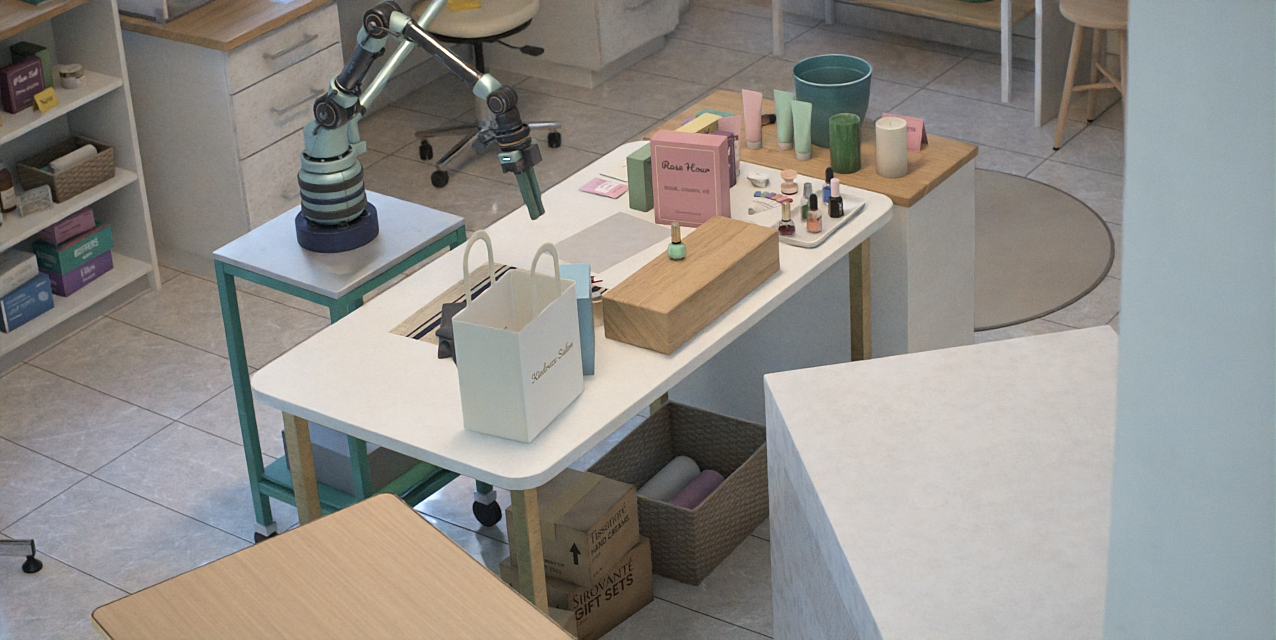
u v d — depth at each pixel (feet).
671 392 18.114
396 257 15.439
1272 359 6.473
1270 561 6.757
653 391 13.737
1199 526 6.869
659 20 24.974
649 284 14.287
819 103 16.533
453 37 21.875
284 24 20.137
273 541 10.742
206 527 17.241
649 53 25.328
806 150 16.563
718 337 14.241
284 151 20.520
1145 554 7.038
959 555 10.881
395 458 16.264
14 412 19.018
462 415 13.581
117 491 17.780
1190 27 6.201
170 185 20.841
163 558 16.884
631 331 14.169
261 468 16.487
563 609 15.354
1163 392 6.754
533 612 10.106
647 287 14.252
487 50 25.249
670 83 24.563
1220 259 6.447
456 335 13.138
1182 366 6.675
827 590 11.527
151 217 21.215
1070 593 10.527
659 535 16.134
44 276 19.980
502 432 13.298
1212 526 6.839
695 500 16.719
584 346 13.824
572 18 24.272
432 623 10.074
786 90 24.192
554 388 13.413
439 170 22.472
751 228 14.904
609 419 13.433
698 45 25.516
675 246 14.517
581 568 15.254
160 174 20.866
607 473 16.662
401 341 14.457
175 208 20.934
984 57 24.716
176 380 19.353
